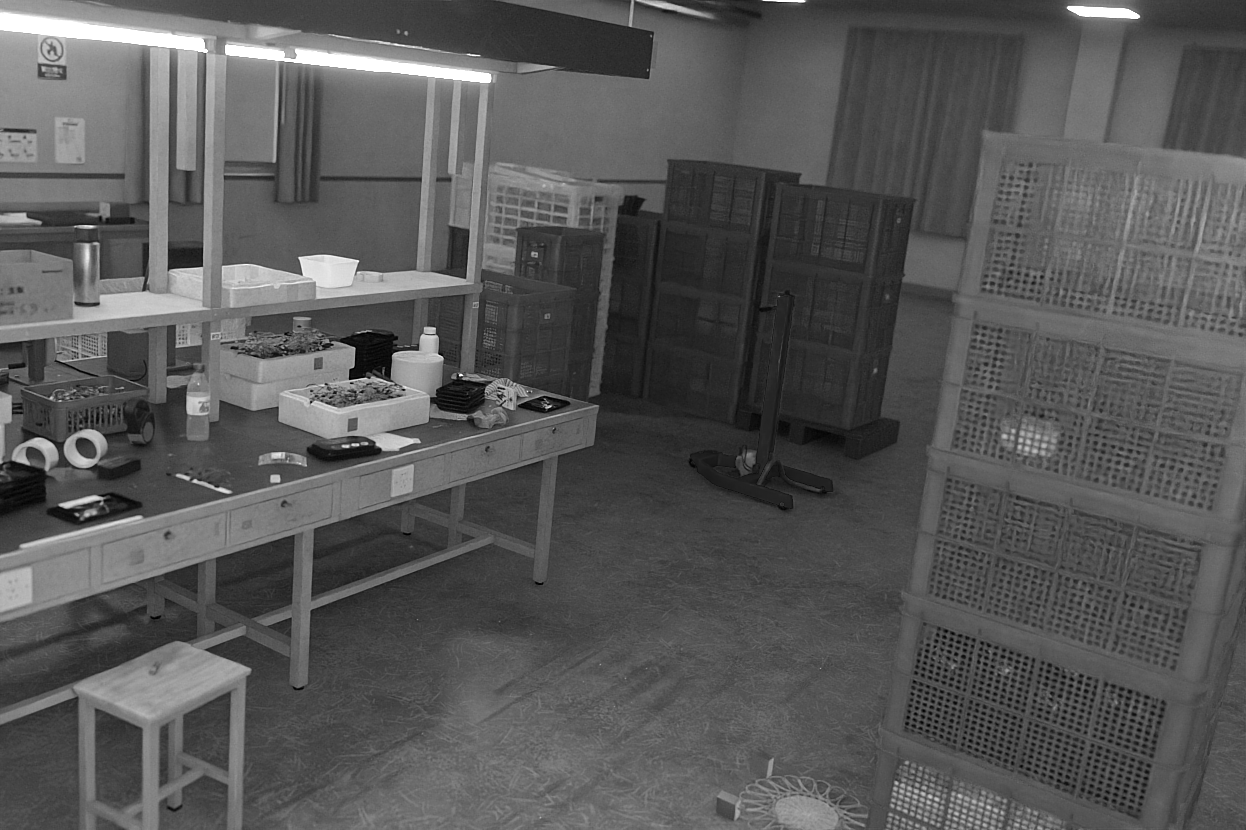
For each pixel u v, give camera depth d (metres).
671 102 13.909
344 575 4.562
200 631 3.900
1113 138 12.835
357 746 3.412
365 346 4.352
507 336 5.856
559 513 5.489
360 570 4.624
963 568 3.142
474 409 4.193
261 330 8.600
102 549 2.804
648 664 4.101
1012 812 2.877
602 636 4.278
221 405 3.914
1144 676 2.647
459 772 3.337
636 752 3.537
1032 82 13.206
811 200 7.390
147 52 8.273
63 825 2.931
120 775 3.157
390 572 4.281
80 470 3.179
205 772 2.952
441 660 3.973
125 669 2.790
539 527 4.613
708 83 14.489
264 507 3.188
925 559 2.900
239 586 4.369
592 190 7.203
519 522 5.321
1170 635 2.614
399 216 10.675
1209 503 2.531
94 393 3.641
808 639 4.435
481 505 5.485
